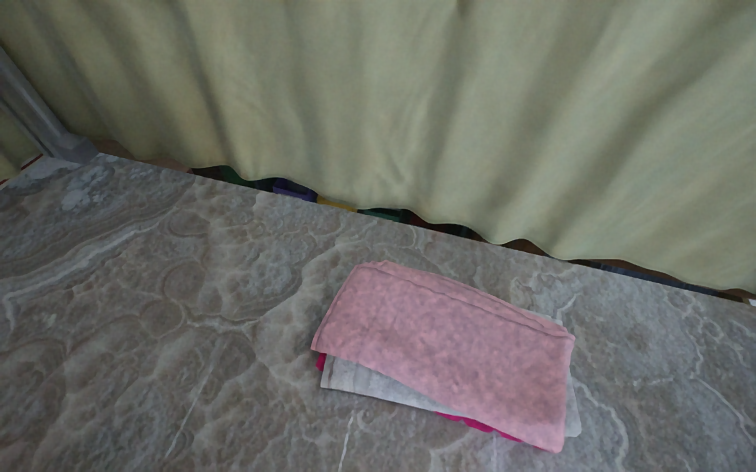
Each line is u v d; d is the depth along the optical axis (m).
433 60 0.369
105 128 0.608
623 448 0.373
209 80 0.445
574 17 0.302
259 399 0.379
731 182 0.390
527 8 0.309
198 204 0.546
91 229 0.503
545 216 0.497
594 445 0.373
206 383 0.386
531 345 0.390
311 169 0.542
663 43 0.305
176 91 0.486
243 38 0.410
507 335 0.395
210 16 0.385
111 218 0.518
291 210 0.551
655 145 0.355
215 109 0.486
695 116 0.325
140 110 0.533
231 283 0.464
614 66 0.316
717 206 0.415
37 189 0.543
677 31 0.295
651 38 0.303
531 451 0.366
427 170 0.484
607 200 0.422
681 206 0.432
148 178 0.574
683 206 0.432
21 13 0.459
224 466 0.340
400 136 0.452
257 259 0.490
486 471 0.352
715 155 0.366
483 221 0.523
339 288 0.470
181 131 0.535
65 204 0.529
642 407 0.400
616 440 0.377
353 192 0.535
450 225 1.474
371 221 0.548
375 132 0.445
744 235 0.429
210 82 0.447
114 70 0.482
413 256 0.511
